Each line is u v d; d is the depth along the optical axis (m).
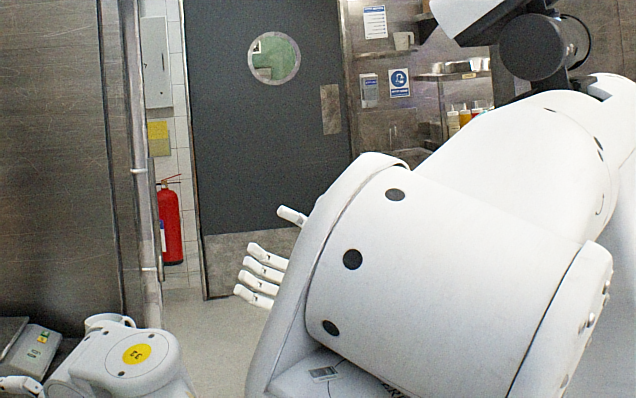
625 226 0.417
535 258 0.302
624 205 0.416
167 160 4.491
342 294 0.322
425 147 4.658
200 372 3.320
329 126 4.656
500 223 0.324
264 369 0.331
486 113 0.417
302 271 0.331
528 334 0.278
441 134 4.334
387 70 4.704
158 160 4.484
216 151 4.560
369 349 0.316
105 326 0.701
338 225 0.335
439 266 0.307
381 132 4.650
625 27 2.444
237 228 4.531
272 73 8.164
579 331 0.274
